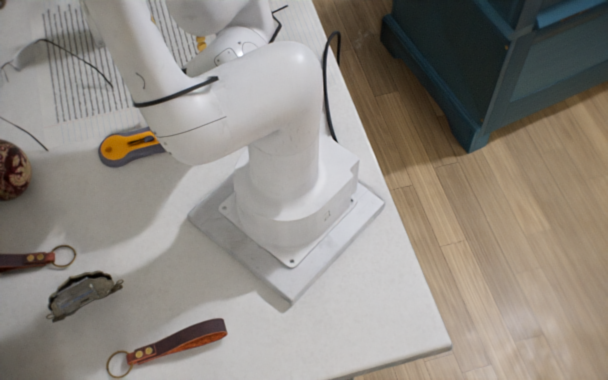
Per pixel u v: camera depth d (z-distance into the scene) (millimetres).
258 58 683
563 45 1696
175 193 959
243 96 666
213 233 907
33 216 944
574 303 1691
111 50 645
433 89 1947
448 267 1744
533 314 1678
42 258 898
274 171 784
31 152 998
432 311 865
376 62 2093
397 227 926
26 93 1054
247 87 668
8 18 1134
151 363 838
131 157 977
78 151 998
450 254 1763
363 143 997
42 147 1002
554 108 1993
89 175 977
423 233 1794
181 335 831
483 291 1710
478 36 1677
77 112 1034
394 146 1935
